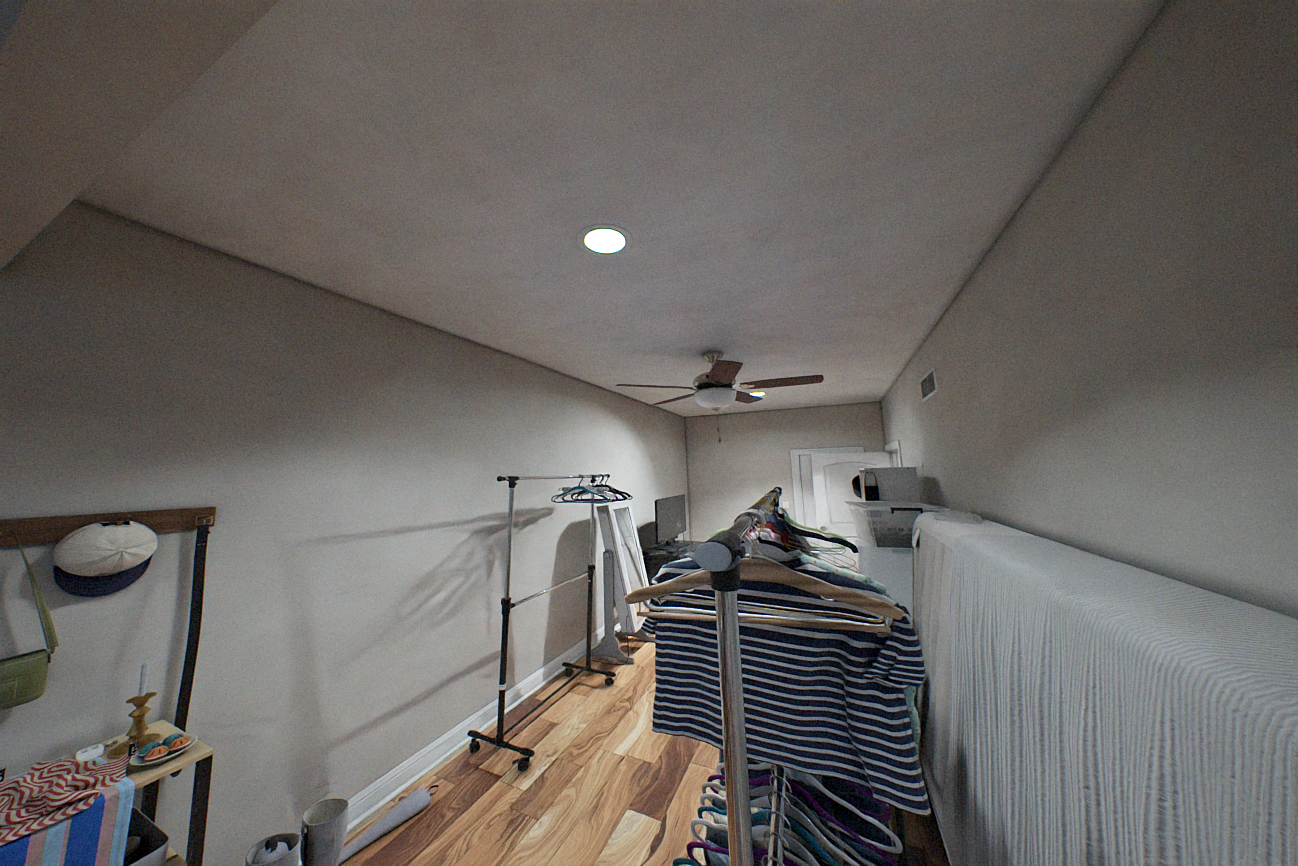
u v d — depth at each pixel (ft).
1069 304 3.375
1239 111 1.935
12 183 2.360
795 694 2.449
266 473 4.728
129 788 2.952
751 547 2.335
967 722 3.615
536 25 2.315
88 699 3.496
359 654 5.458
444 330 7.100
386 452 6.027
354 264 4.856
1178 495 2.484
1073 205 3.205
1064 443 3.638
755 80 2.666
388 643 5.815
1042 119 3.011
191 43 1.626
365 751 5.422
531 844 4.856
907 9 2.271
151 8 1.503
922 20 2.328
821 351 8.807
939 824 4.808
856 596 2.085
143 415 3.916
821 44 2.449
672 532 13.729
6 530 3.118
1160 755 1.532
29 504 3.320
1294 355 1.805
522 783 5.821
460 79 2.621
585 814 5.269
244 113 2.833
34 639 3.288
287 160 3.257
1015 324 4.332
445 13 2.246
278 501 4.807
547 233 4.310
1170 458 2.517
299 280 5.201
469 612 7.112
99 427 3.673
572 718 7.349
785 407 16.541
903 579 6.946
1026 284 4.029
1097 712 1.914
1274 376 1.893
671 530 13.648
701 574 2.282
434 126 2.968
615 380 11.161
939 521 5.448
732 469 17.554
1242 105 1.919
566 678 8.796
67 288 3.581
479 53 2.462
